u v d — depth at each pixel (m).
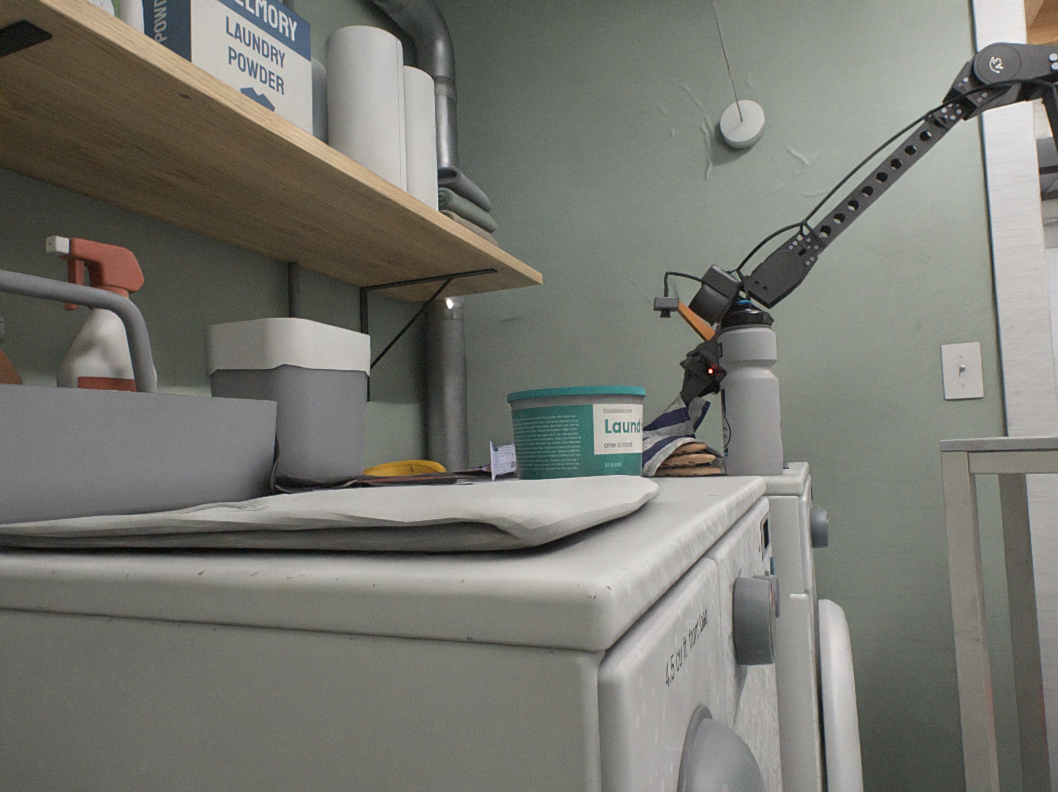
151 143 0.838
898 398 1.528
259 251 1.285
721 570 0.421
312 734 0.245
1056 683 1.389
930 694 1.483
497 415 1.884
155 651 0.274
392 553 0.290
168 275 1.114
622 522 0.376
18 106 0.741
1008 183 1.453
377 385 1.630
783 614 0.846
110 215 1.027
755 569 0.625
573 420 0.756
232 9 0.939
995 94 1.004
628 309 1.761
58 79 0.693
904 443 1.520
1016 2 1.461
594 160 1.810
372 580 0.241
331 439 0.923
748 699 0.549
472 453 1.907
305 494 0.572
